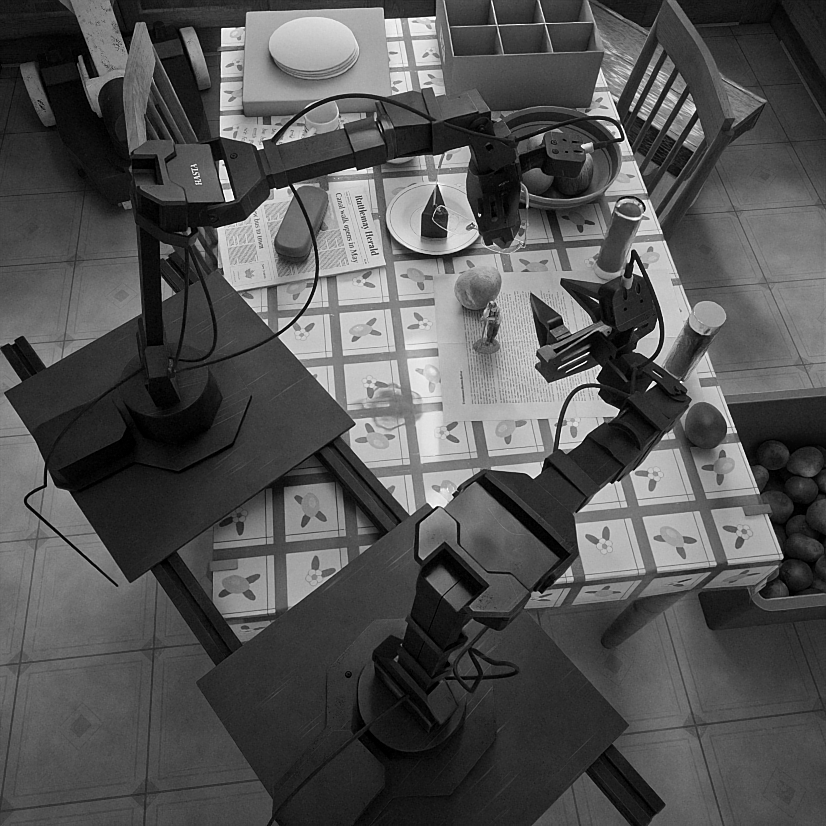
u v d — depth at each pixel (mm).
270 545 1063
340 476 1072
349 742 751
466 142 816
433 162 1450
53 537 1844
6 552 1824
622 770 887
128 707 1653
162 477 1060
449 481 1114
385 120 787
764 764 1615
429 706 743
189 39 2510
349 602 976
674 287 1303
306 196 1337
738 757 1621
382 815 855
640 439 699
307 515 1084
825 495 1854
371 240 1339
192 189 754
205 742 1620
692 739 1638
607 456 679
